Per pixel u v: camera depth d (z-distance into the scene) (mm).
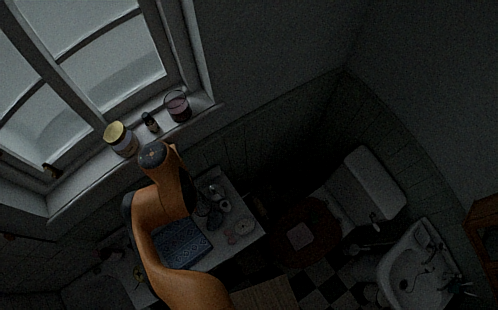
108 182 613
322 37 668
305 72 812
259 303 921
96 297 1176
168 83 646
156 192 431
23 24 196
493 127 436
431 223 908
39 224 488
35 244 517
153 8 404
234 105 728
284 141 1312
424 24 485
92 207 648
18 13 176
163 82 629
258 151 1187
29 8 195
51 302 836
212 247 921
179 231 933
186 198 442
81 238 719
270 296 934
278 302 923
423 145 780
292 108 992
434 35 478
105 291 1262
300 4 484
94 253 696
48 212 516
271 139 1156
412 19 512
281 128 1114
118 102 575
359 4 593
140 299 818
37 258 577
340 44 769
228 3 381
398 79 726
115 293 1332
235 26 449
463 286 725
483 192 562
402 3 501
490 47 321
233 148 970
